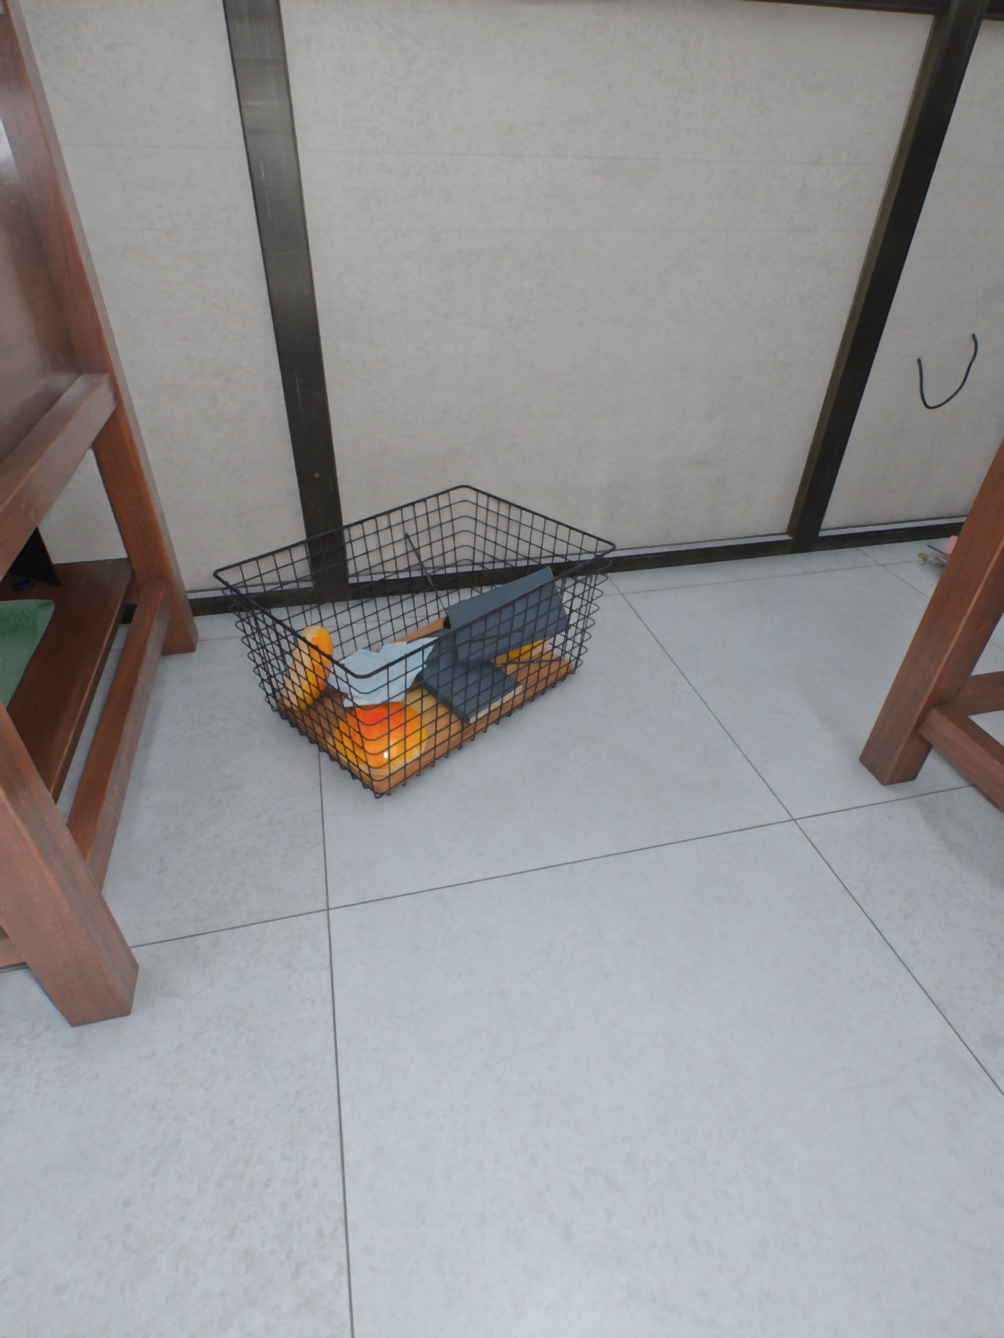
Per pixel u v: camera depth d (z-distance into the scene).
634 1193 0.580
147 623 0.998
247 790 0.937
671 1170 0.594
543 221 1.069
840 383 1.322
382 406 1.171
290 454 1.181
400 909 0.794
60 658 0.894
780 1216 0.569
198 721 1.048
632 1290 0.530
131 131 0.898
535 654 1.177
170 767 0.969
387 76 0.927
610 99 1.000
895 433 1.448
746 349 1.266
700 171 1.081
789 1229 0.562
